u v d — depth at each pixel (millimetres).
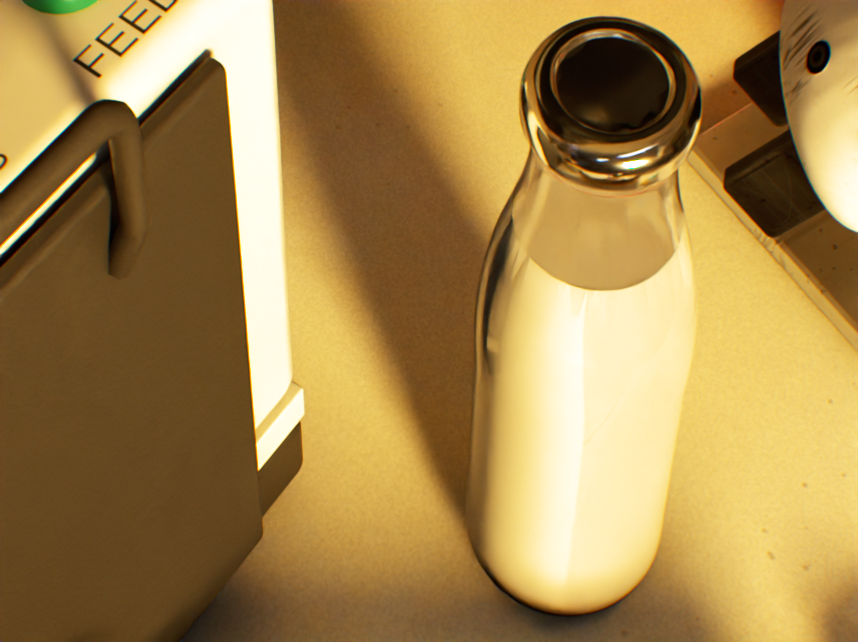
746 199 440
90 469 451
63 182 370
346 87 686
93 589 478
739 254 644
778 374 615
